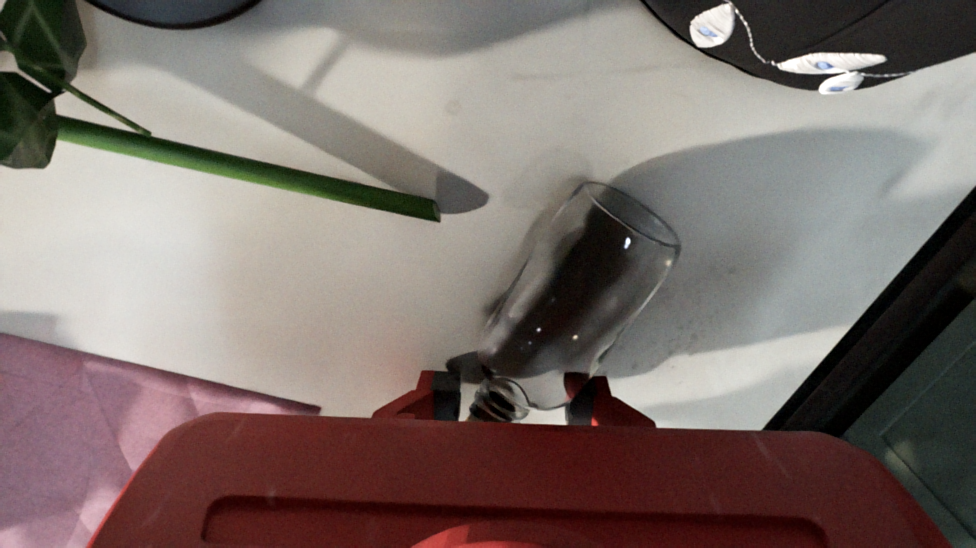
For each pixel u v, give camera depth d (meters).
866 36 0.140
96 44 0.157
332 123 0.179
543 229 0.211
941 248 1.486
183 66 0.163
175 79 0.165
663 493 0.152
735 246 0.231
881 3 0.130
